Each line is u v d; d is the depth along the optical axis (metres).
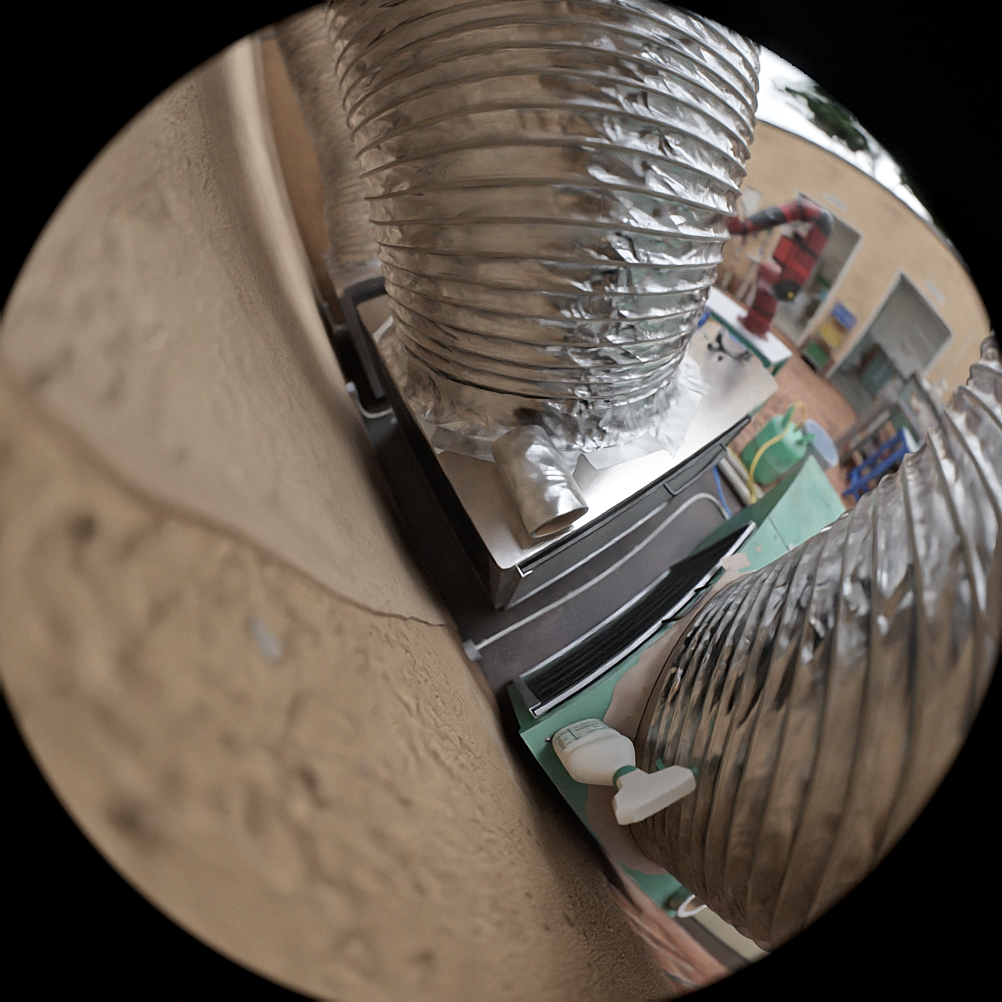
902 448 0.627
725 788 0.134
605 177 0.160
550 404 0.470
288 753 0.063
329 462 0.347
